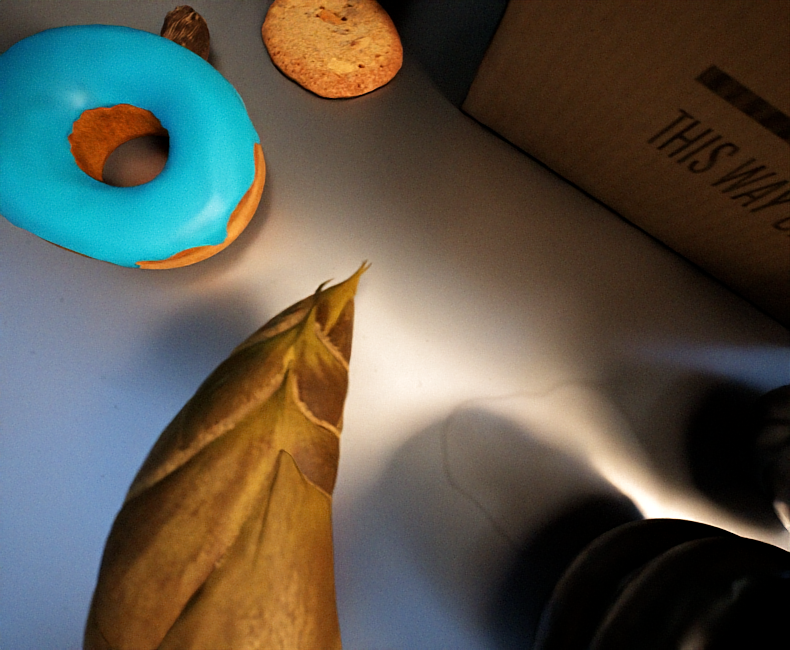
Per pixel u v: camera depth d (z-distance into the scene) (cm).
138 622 6.1
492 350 13.6
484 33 15.9
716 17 8.5
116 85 10.3
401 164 14.3
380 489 12.3
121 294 12.1
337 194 13.8
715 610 7.0
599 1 9.4
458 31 15.7
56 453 11.2
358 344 13.0
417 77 15.0
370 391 12.7
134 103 10.7
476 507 12.6
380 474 12.3
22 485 10.9
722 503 13.9
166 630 6.1
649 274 15.0
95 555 10.9
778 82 8.9
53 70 9.7
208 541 6.6
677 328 14.8
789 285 13.6
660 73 10.0
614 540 10.0
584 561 10.0
